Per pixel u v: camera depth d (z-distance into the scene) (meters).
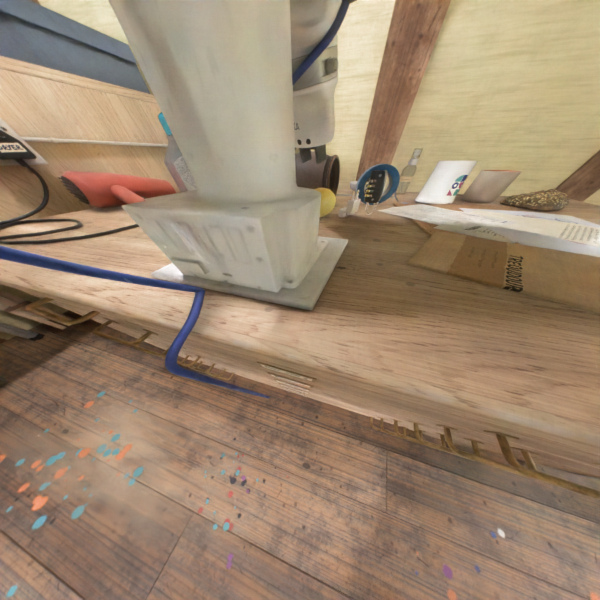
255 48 0.073
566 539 0.486
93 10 0.458
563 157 0.445
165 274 0.167
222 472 0.588
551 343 0.115
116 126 0.423
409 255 0.216
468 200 0.462
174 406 0.743
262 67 0.078
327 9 0.122
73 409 0.734
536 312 0.137
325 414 0.720
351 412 0.726
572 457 0.207
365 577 0.442
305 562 0.458
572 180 0.469
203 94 0.079
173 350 0.106
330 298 0.151
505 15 0.326
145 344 0.987
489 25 0.338
